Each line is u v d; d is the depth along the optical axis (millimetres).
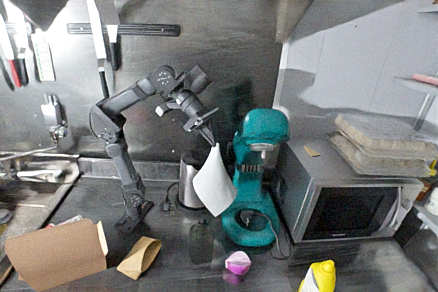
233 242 832
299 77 996
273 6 857
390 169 732
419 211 849
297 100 1045
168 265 726
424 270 1025
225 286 675
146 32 860
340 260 774
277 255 789
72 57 900
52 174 1102
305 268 743
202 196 741
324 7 863
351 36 919
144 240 767
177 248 790
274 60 956
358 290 671
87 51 894
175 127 1074
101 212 906
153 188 1076
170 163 1102
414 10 875
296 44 930
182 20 866
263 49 933
